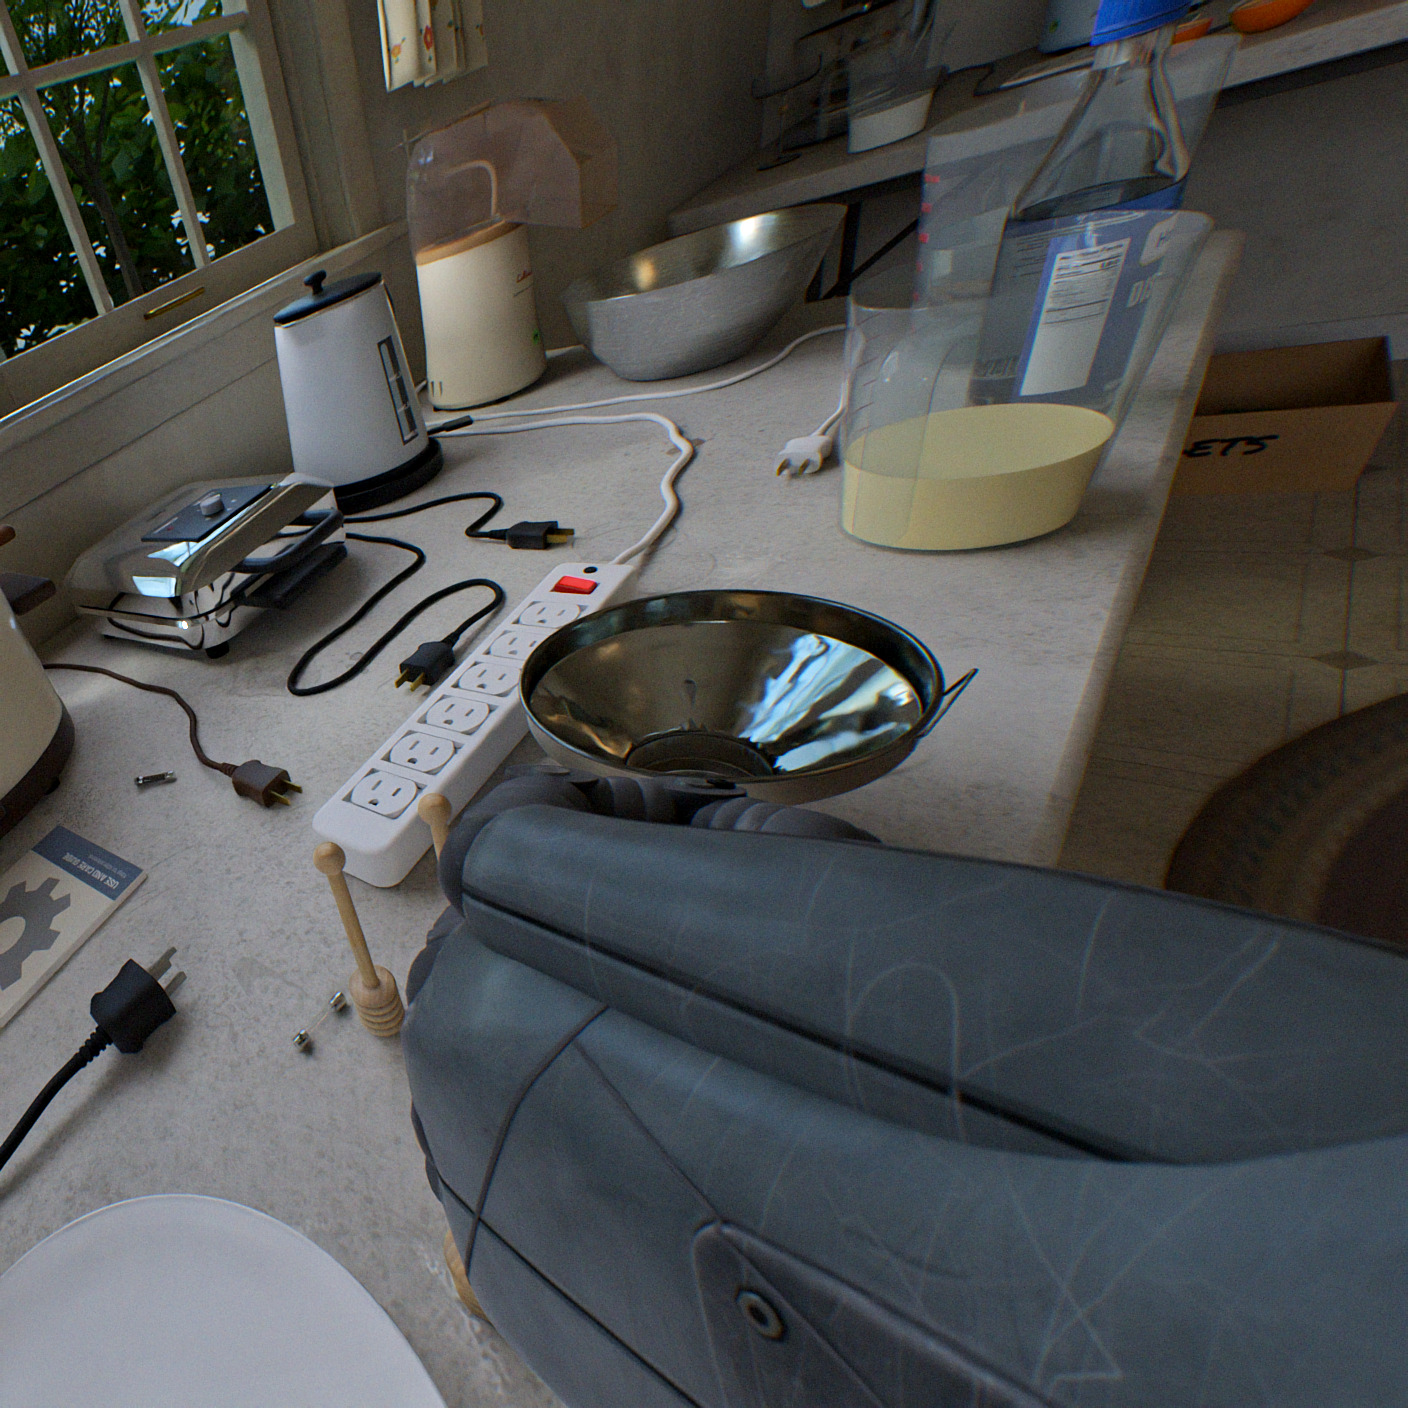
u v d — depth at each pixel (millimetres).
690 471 596
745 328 702
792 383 656
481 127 1148
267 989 348
